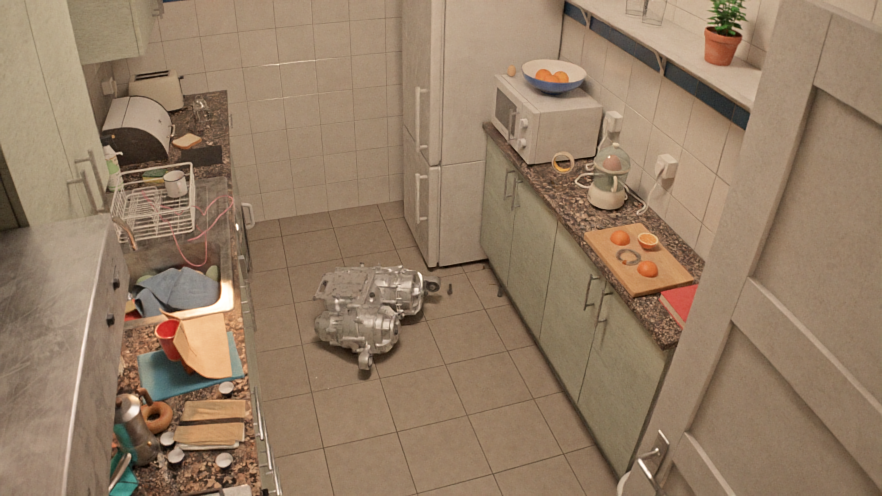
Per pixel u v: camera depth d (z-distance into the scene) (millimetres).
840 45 779
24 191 927
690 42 1968
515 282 3106
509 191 2990
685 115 2202
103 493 676
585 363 2491
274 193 3859
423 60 2956
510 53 2936
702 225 2214
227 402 1620
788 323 967
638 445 2199
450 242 3479
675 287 2088
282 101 3540
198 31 3163
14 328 738
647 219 2433
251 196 3820
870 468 821
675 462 1347
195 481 1439
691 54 1865
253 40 3288
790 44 866
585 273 2377
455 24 2770
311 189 3926
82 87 1352
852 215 827
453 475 2503
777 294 1001
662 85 2300
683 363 1273
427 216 3365
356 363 2991
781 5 866
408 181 3669
